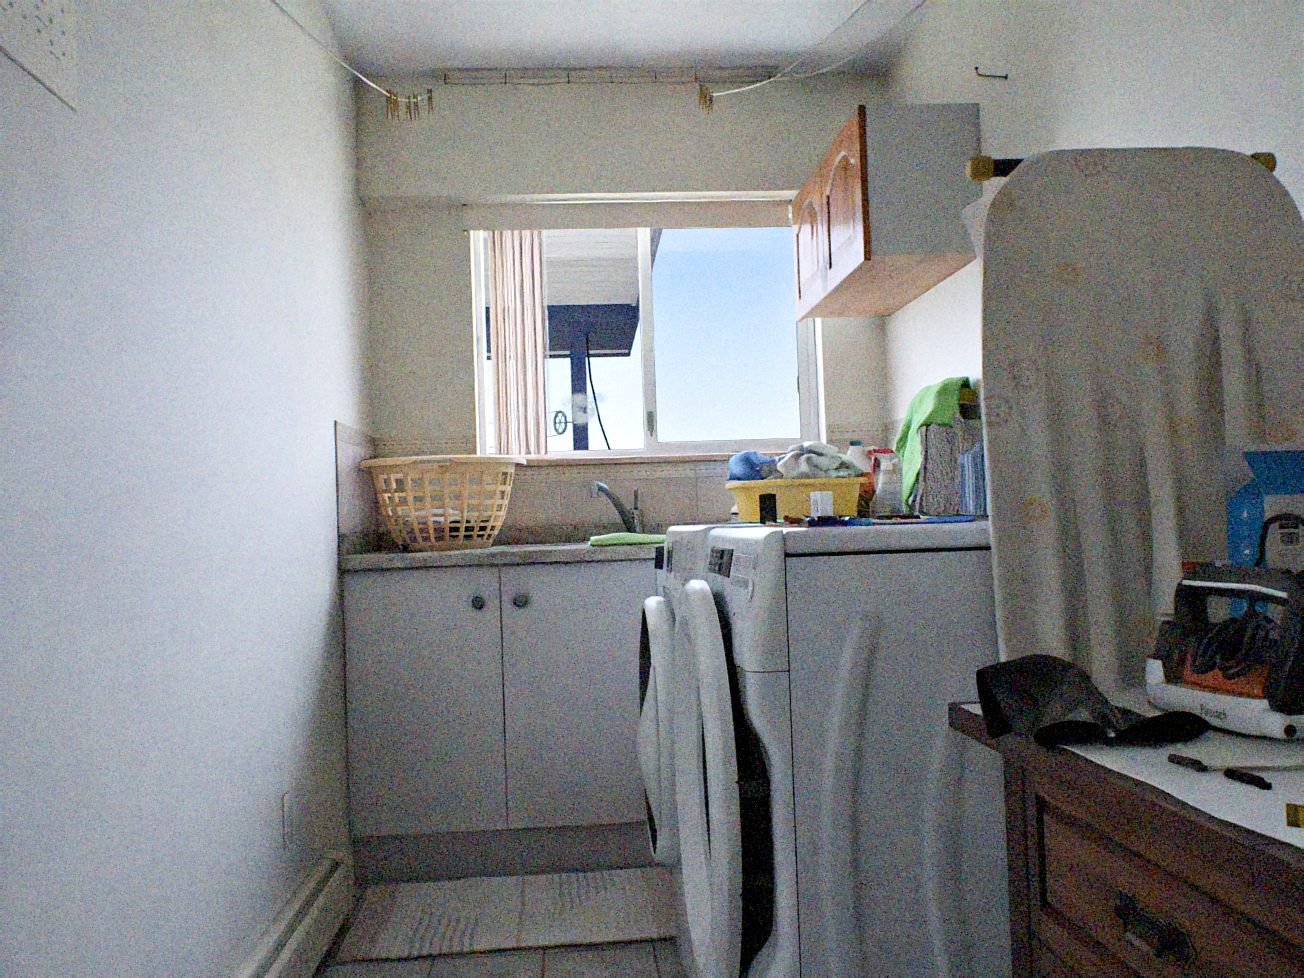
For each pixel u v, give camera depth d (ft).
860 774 5.157
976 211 5.235
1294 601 3.628
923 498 9.995
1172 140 6.851
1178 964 3.067
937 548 5.229
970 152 9.946
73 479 5.003
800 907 5.121
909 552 5.219
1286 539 4.450
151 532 5.912
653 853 8.407
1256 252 5.202
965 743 5.189
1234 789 3.055
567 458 12.783
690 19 11.219
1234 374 5.124
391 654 10.704
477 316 13.135
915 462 10.435
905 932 5.151
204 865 6.570
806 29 11.541
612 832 10.995
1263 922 2.674
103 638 5.266
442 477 11.089
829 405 13.079
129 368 5.687
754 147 12.603
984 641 5.215
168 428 6.214
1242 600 4.584
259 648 7.862
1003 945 5.181
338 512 10.610
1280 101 5.816
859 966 5.115
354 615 10.690
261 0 8.487
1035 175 5.166
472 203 12.676
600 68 12.303
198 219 6.845
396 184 12.317
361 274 12.320
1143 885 3.244
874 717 5.169
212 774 6.767
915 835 5.167
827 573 5.173
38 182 4.761
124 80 5.745
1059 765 3.604
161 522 6.061
